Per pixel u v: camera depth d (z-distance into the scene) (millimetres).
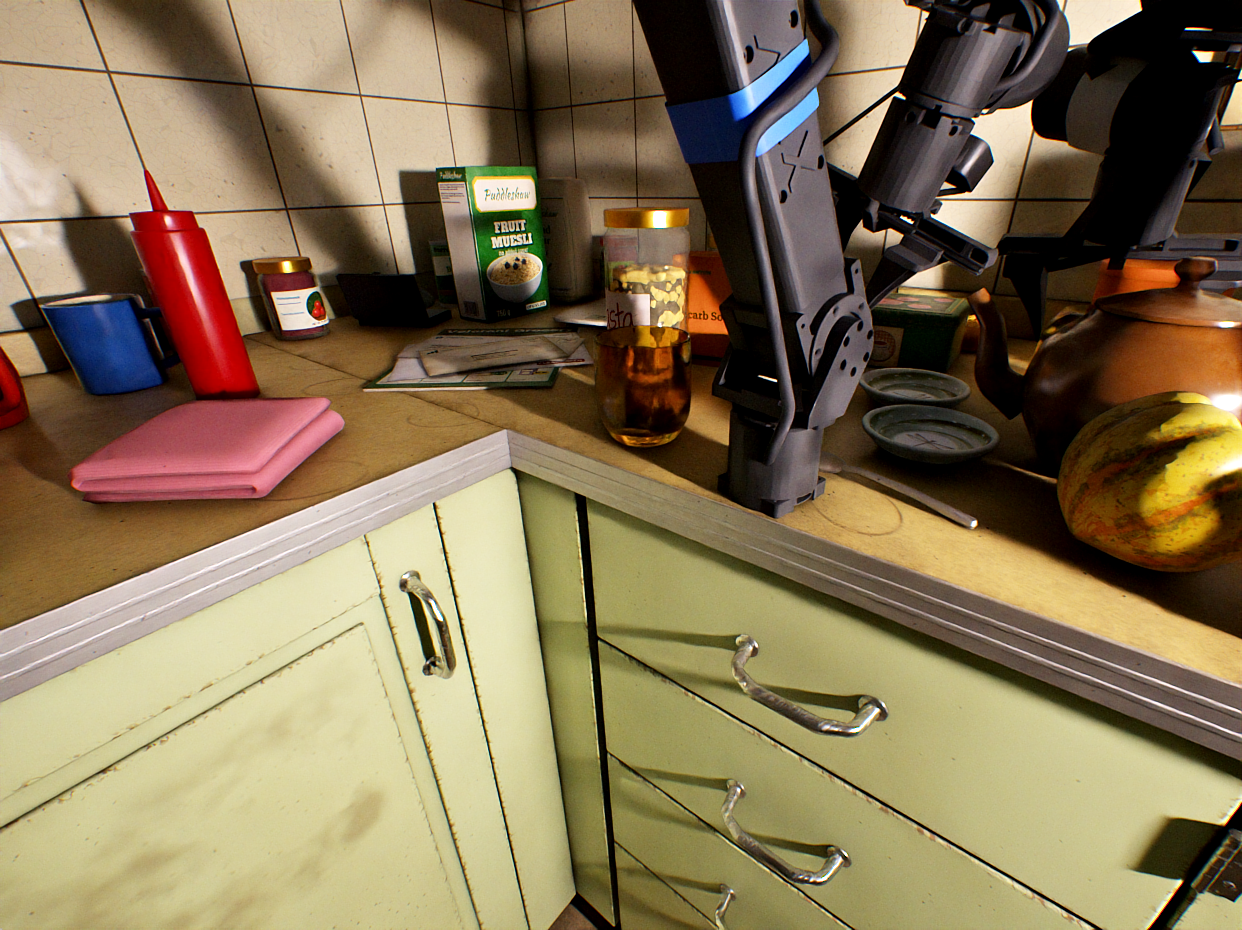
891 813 410
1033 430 407
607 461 445
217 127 756
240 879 433
